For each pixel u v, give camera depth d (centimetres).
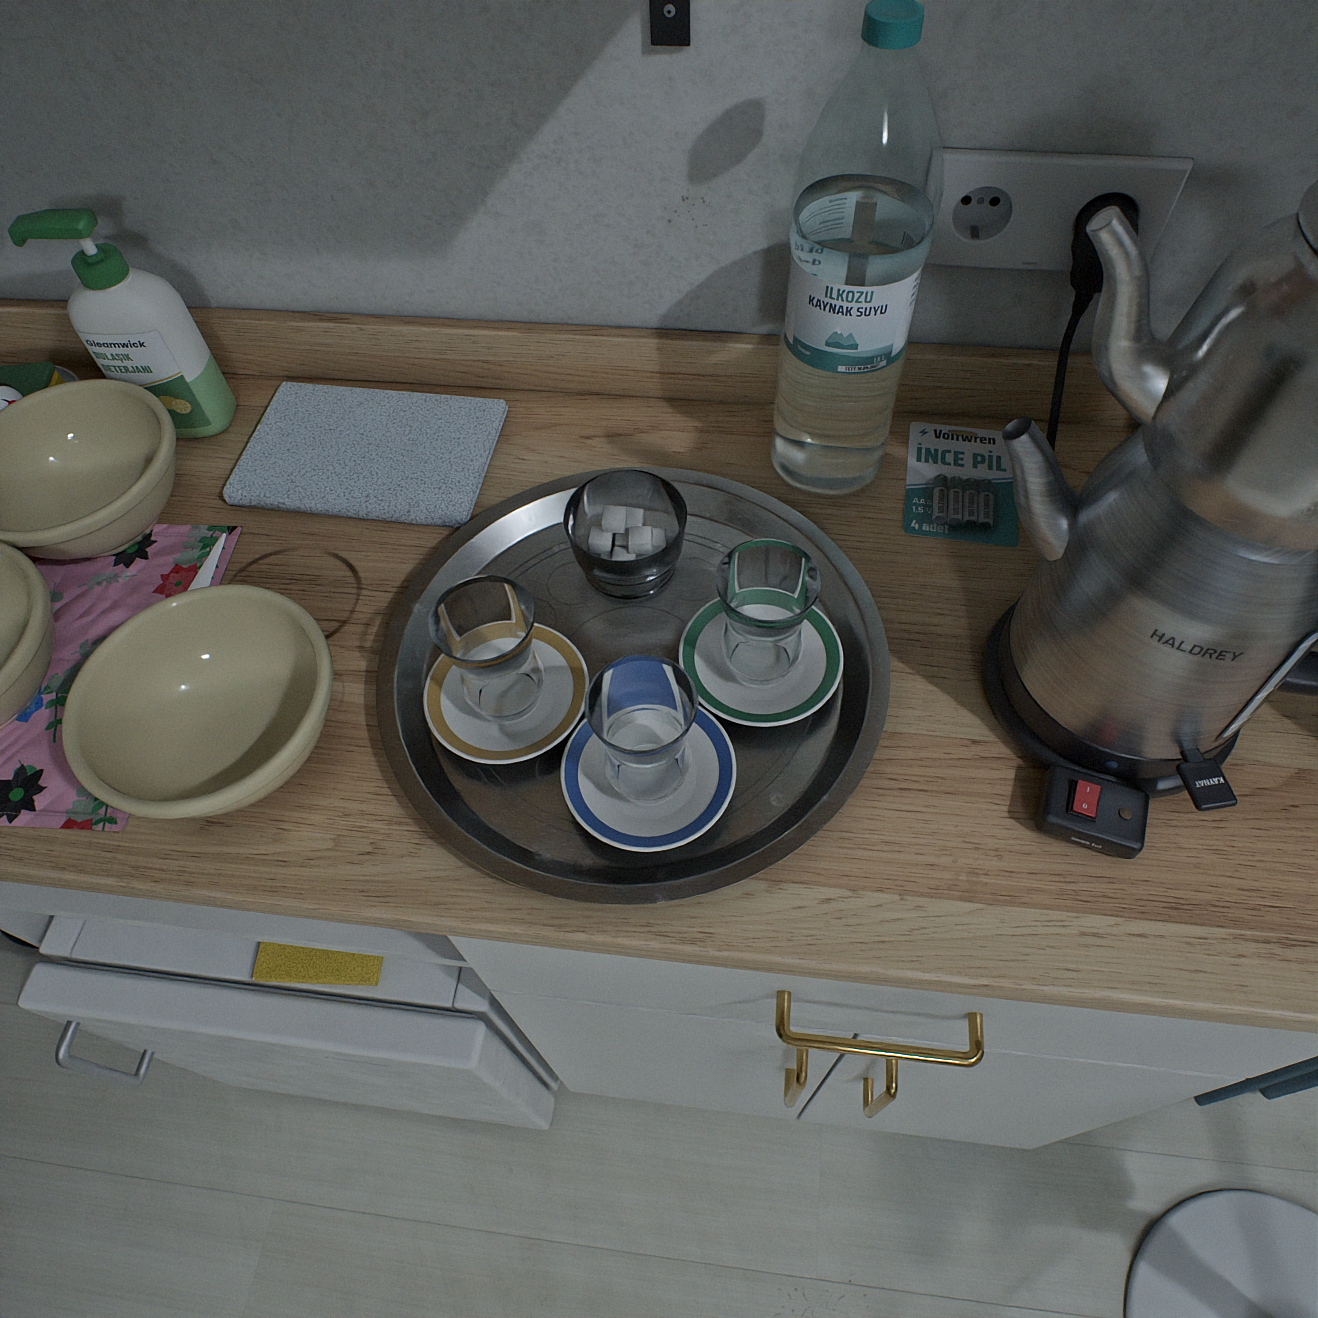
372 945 77.5
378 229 70.4
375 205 68.8
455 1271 118.1
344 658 65.8
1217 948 53.0
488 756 58.9
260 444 75.3
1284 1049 61.1
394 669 63.0
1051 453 48.4
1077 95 56.6
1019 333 71.2
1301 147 57.4
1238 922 53.7
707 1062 90.8
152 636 60.3
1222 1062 66.1
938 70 56.4
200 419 76.0
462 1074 86.5
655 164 63.6
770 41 56.2
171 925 79.0
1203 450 39.4
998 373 72.4
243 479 73.3
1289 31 52.3
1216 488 39.8
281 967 86.6
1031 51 54.9
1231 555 42.5
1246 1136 123.1
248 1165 125.4
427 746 61.3
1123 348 40.2
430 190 67.2
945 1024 66.2
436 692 61.8
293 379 81.8
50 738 63.0
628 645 65.3
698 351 74.2
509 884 56.5
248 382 81.8
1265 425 36.8
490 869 55.0
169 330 69.6
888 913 54.7
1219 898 54.5
